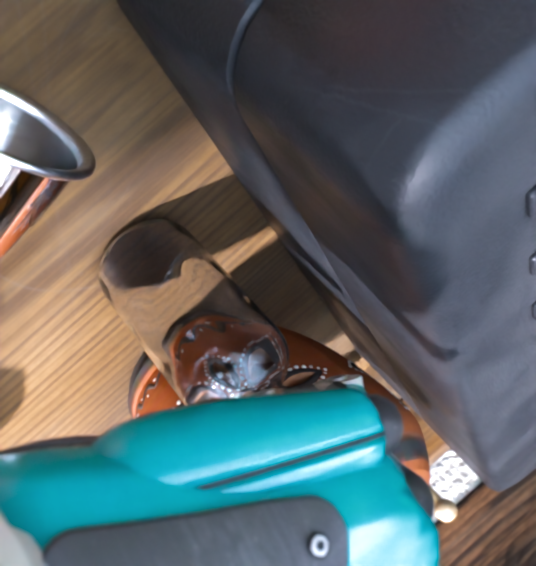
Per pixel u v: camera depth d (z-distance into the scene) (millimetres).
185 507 89
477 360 206
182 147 252
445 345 187
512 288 184
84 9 197
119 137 233
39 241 242
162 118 238
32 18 190
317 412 102
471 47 126
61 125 196
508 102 124
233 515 90
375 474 105
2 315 254
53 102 210
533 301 201
